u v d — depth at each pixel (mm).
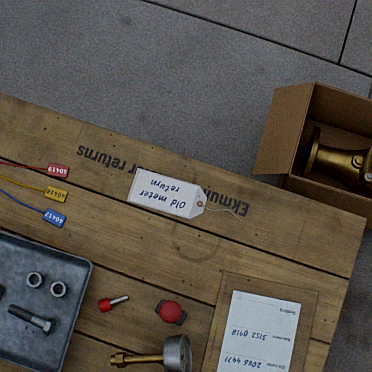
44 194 876
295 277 871
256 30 1495
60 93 1409
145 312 840
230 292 854
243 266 869
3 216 861
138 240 868
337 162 1318
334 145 1421
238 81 1452
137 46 1458
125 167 897
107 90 1420
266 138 1281
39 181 880
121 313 837
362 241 1365
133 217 877
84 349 819
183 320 814
